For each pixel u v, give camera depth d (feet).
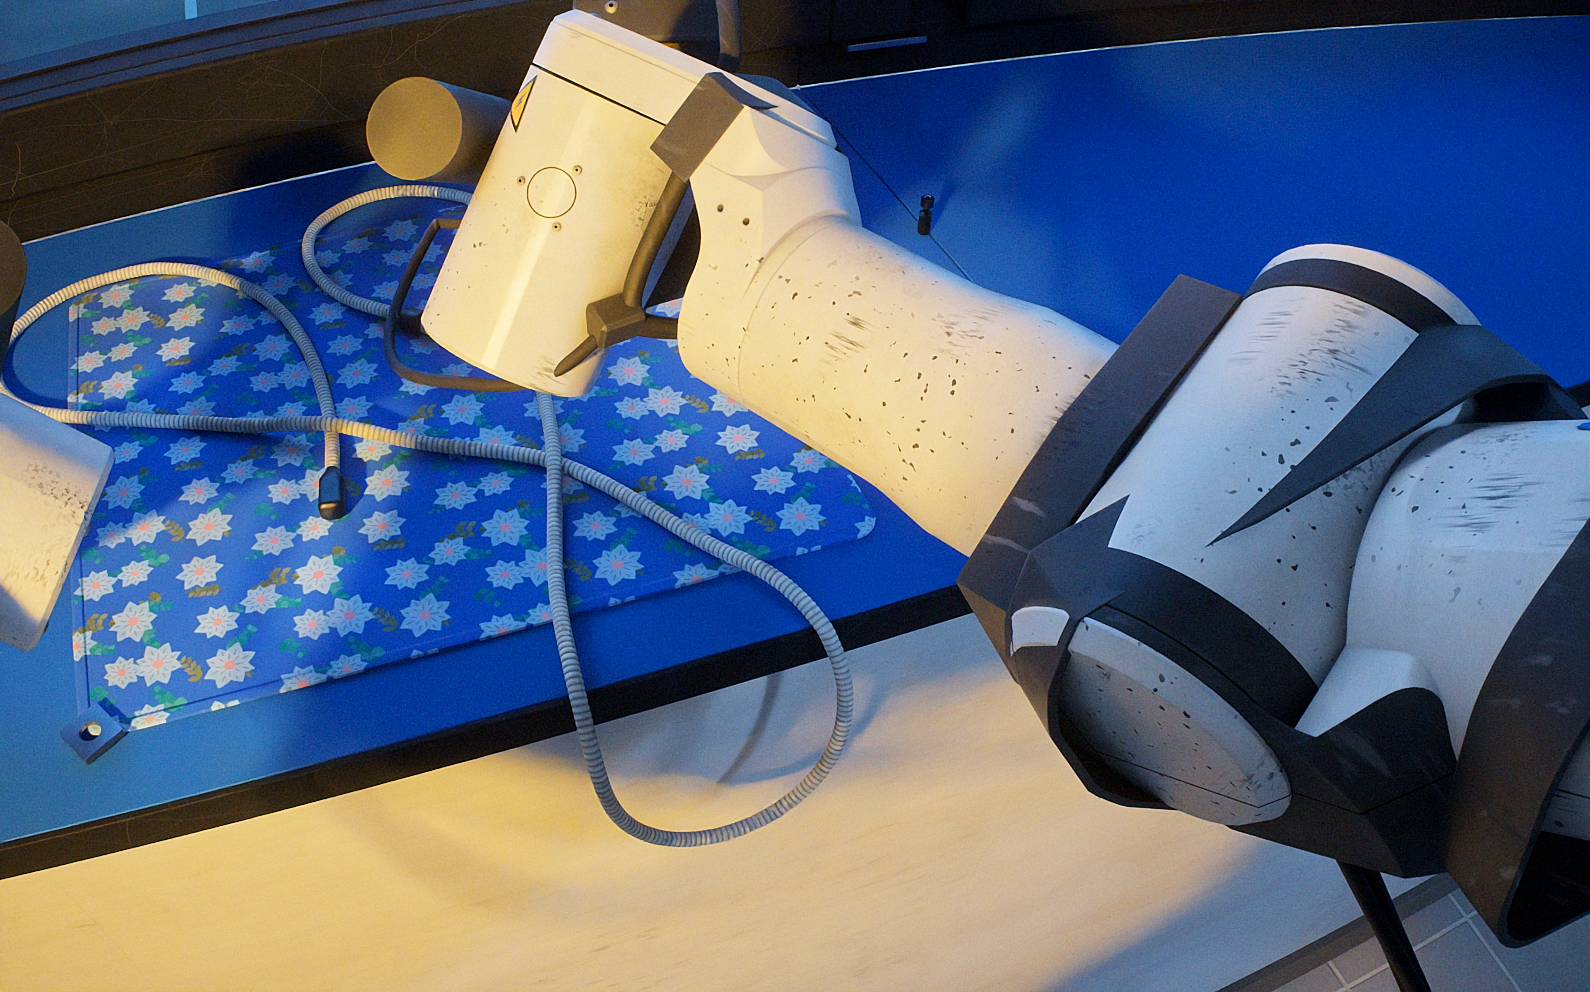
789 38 2.940
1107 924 3.438
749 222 1.263
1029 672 0.983
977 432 1.139
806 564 2.023
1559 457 0.800
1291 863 3.787
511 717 1.792
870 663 2.133
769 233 1.259
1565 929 4.871
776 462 2.172
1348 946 4.790
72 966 1.868
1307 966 4.700
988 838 2.751
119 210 2.626
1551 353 2.535
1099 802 2.861
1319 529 0.911
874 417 1.204
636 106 1.329
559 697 1.822
